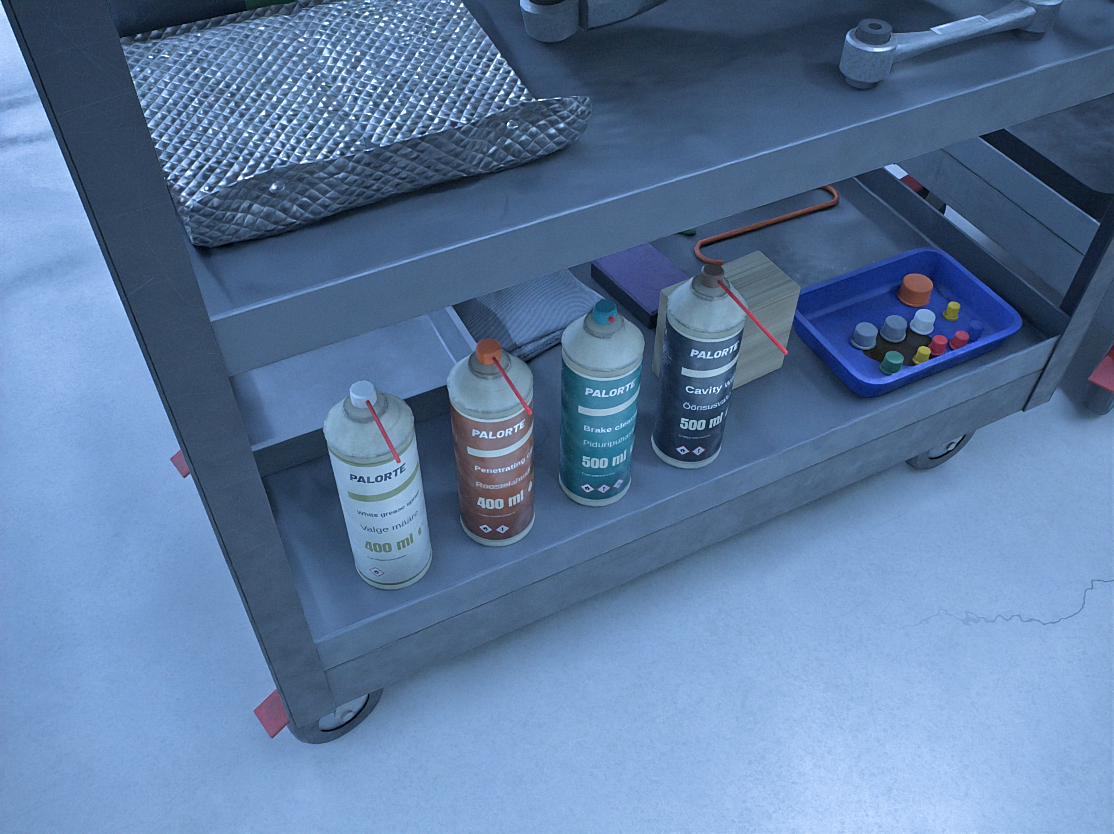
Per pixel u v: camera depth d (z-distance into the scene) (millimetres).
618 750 994
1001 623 1090
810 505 1194
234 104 744
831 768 983
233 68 768
